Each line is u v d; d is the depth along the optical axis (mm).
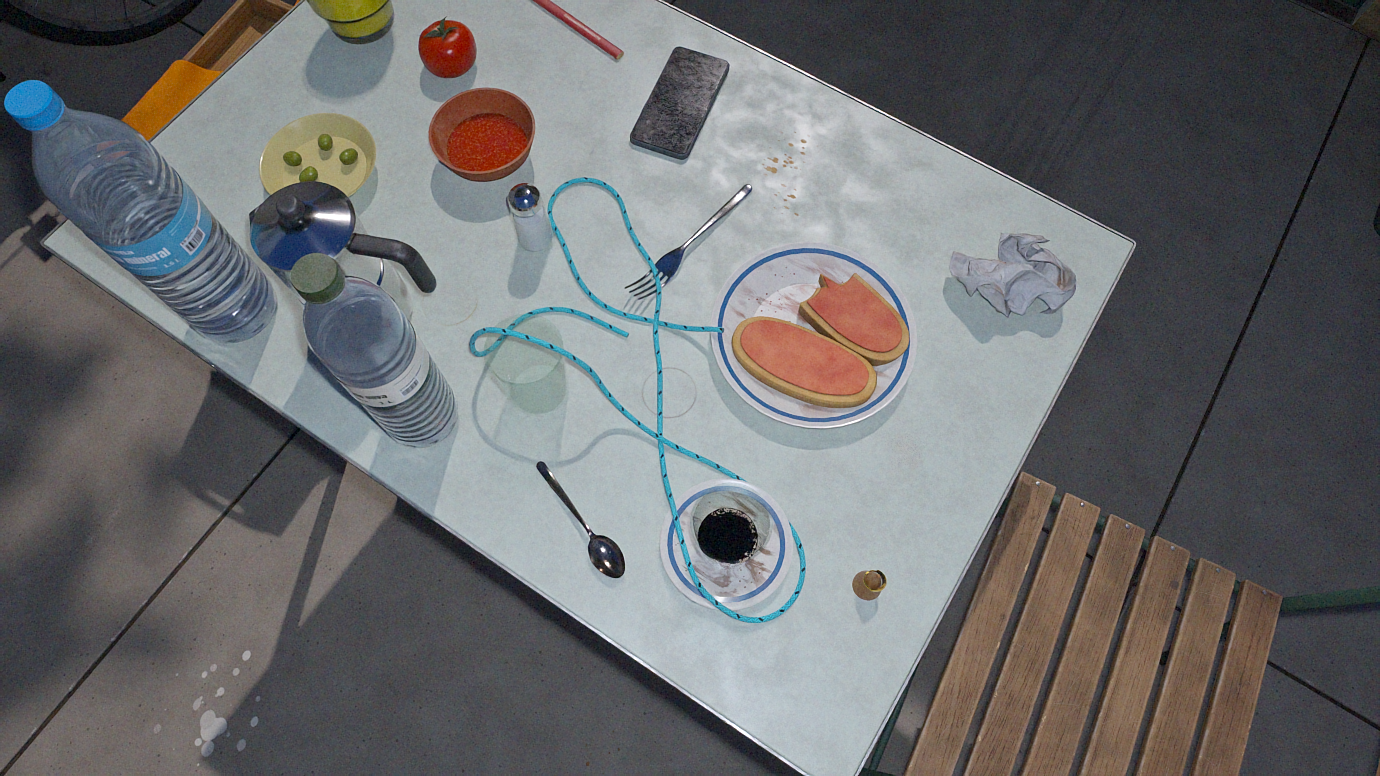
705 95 1003
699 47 1043
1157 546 1125
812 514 829
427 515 823
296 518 1574
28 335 1705
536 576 803
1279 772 1432
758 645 782
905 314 888
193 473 1603
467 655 1488
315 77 1019
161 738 1430
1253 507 1605
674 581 791
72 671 1468
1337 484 1624
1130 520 1593
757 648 781
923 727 1036
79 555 1543
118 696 1454
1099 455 1640
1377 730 1459
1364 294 1780
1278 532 1587
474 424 858
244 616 1507
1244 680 1067
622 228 946
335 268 599
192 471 1605
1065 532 1127
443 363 883
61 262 1768
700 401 871
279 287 913
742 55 1040
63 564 1536
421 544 1560
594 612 792
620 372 882
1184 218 1844
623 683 1475
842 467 847
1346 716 1467
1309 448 1650
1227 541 1580
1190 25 2051
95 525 1564
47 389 1662
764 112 1008
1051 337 903
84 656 1478
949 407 872
